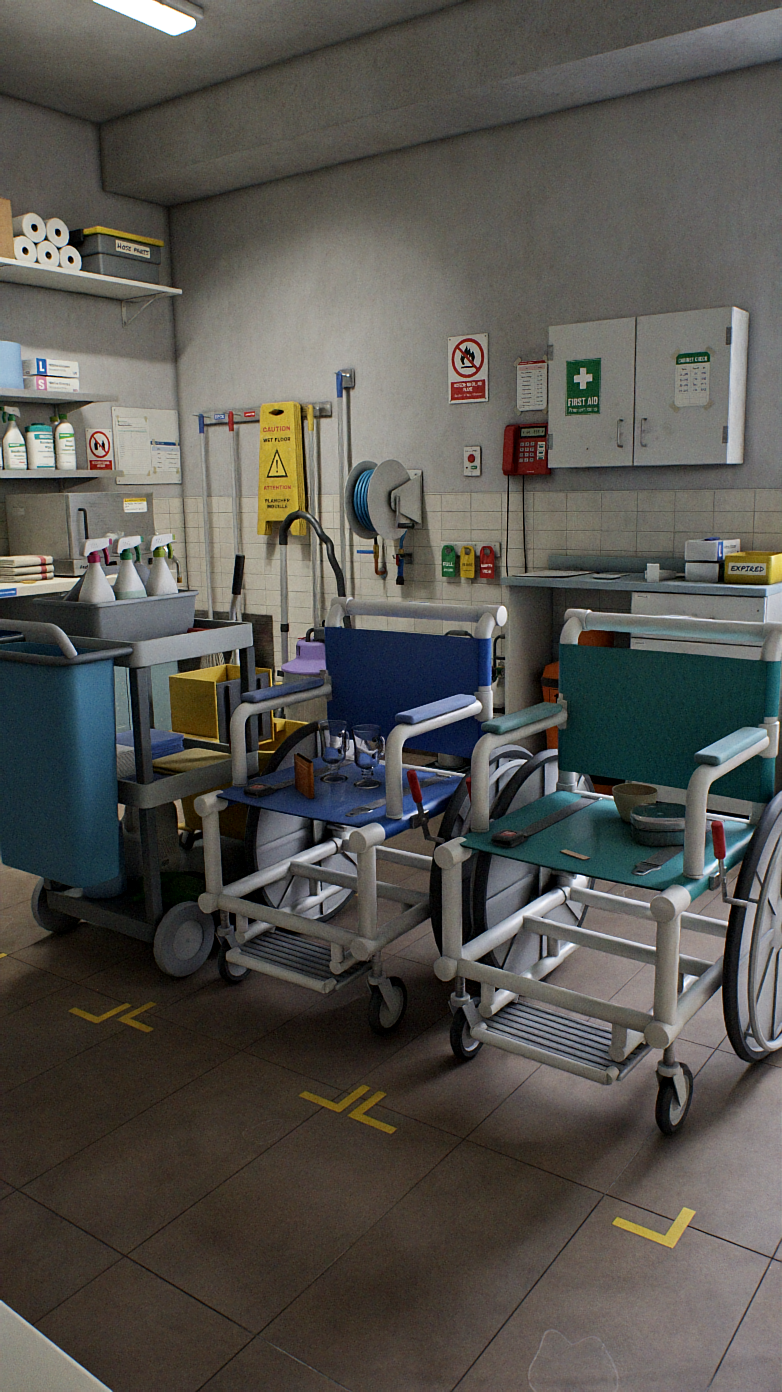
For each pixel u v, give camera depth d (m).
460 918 2.200
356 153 4.531
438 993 2.630
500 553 4.550
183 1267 1.703
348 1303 1.621
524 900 2.563
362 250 4.693
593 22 3.499
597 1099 2.157
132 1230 1.792
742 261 3.759
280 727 3.370
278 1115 2.124
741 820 2.300
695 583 3.702
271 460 5.100
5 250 4.260
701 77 3.718
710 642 4.012
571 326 3.989
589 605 4.348
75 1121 2.112
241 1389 1.463
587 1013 2.023
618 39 3.462
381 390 4.766
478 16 3.734
